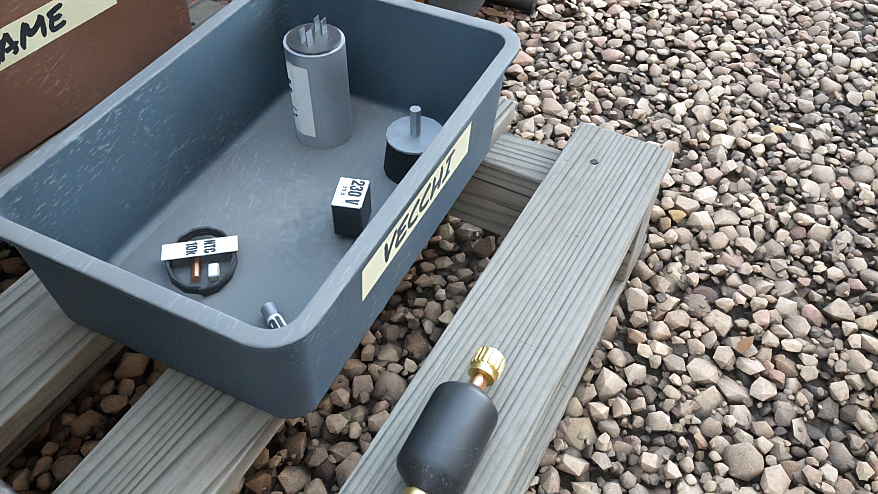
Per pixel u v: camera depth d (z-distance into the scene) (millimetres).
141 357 610
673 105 846
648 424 583
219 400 453
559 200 574
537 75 881
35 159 447
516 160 631
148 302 378
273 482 549
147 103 508
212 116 573
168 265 506
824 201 754
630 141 622
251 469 556
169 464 425
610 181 589
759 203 741
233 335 364
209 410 449
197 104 553
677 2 1004
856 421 588
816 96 871
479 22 555
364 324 470
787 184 763
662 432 587
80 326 488
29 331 485
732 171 787
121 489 415
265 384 409
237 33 571
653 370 625
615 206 570
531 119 829
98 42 612
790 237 725
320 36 556
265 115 629
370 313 473
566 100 857
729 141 809
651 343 630
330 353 431
